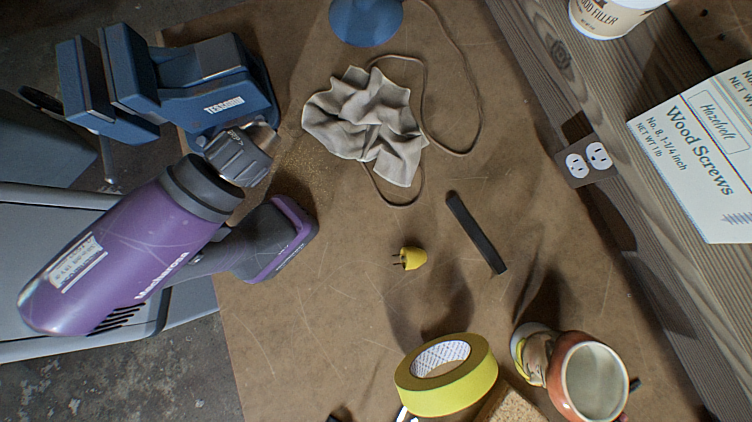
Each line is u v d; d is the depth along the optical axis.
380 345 0.373
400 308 0.381
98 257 0.161
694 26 0.223
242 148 0.185
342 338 0.376
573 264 0.384
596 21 0.221
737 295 0.192
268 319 0.385
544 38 0.254
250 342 0.380
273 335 0.380
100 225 0.165
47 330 0.161
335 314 0.383
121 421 1.178
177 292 0.714
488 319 0.374
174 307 0.706
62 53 0.323
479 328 0.373
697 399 0.347
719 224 0.187
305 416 0.359
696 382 0.343
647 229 0.332
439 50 0.459
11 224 0.503
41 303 0.158
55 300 0.158
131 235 0.165
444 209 0.406
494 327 0.372
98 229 0.164
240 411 1.170
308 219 0.362
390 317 0.379
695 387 0.347
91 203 0.582
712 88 0.162
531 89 0.439
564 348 0.281
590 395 0.293
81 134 1.456
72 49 0.324
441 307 0.380
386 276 0.390
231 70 0.356
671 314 0.342
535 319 0.372
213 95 0.366
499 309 0.376
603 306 0.372
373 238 0.401
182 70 0.363
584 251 0.387
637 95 0.224
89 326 0.173
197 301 0.788
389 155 0.407
